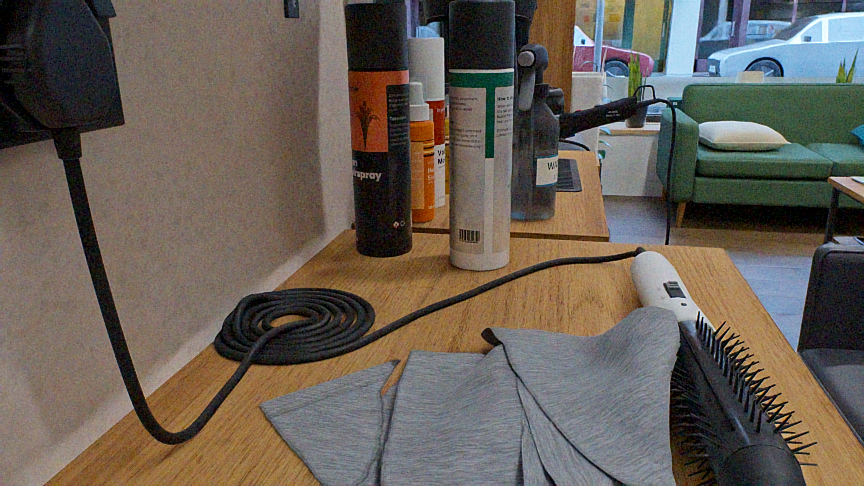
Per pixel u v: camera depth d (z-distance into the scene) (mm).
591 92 2242
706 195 3583
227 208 478
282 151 565
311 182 632
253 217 518
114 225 360
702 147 3782
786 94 3954
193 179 433
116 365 367
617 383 334
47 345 318
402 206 630
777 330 475
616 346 367
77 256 334
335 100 685
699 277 579
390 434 339
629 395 325
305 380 413
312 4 613
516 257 636
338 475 319
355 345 449
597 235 703
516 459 311
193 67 427
